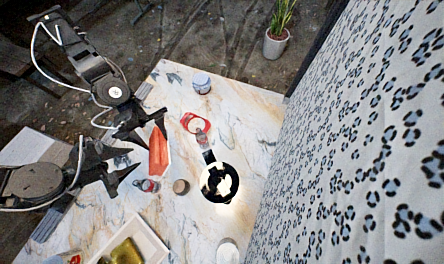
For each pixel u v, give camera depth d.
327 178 0.249
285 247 0.309
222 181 0.460
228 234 0.641
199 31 2.302
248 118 0.845
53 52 2.151
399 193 0.136
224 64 2.050
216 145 0.788
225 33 2.282
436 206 0.109
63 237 0.639
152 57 2.106
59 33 0.412
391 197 0.141
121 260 0.575
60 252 0.620
